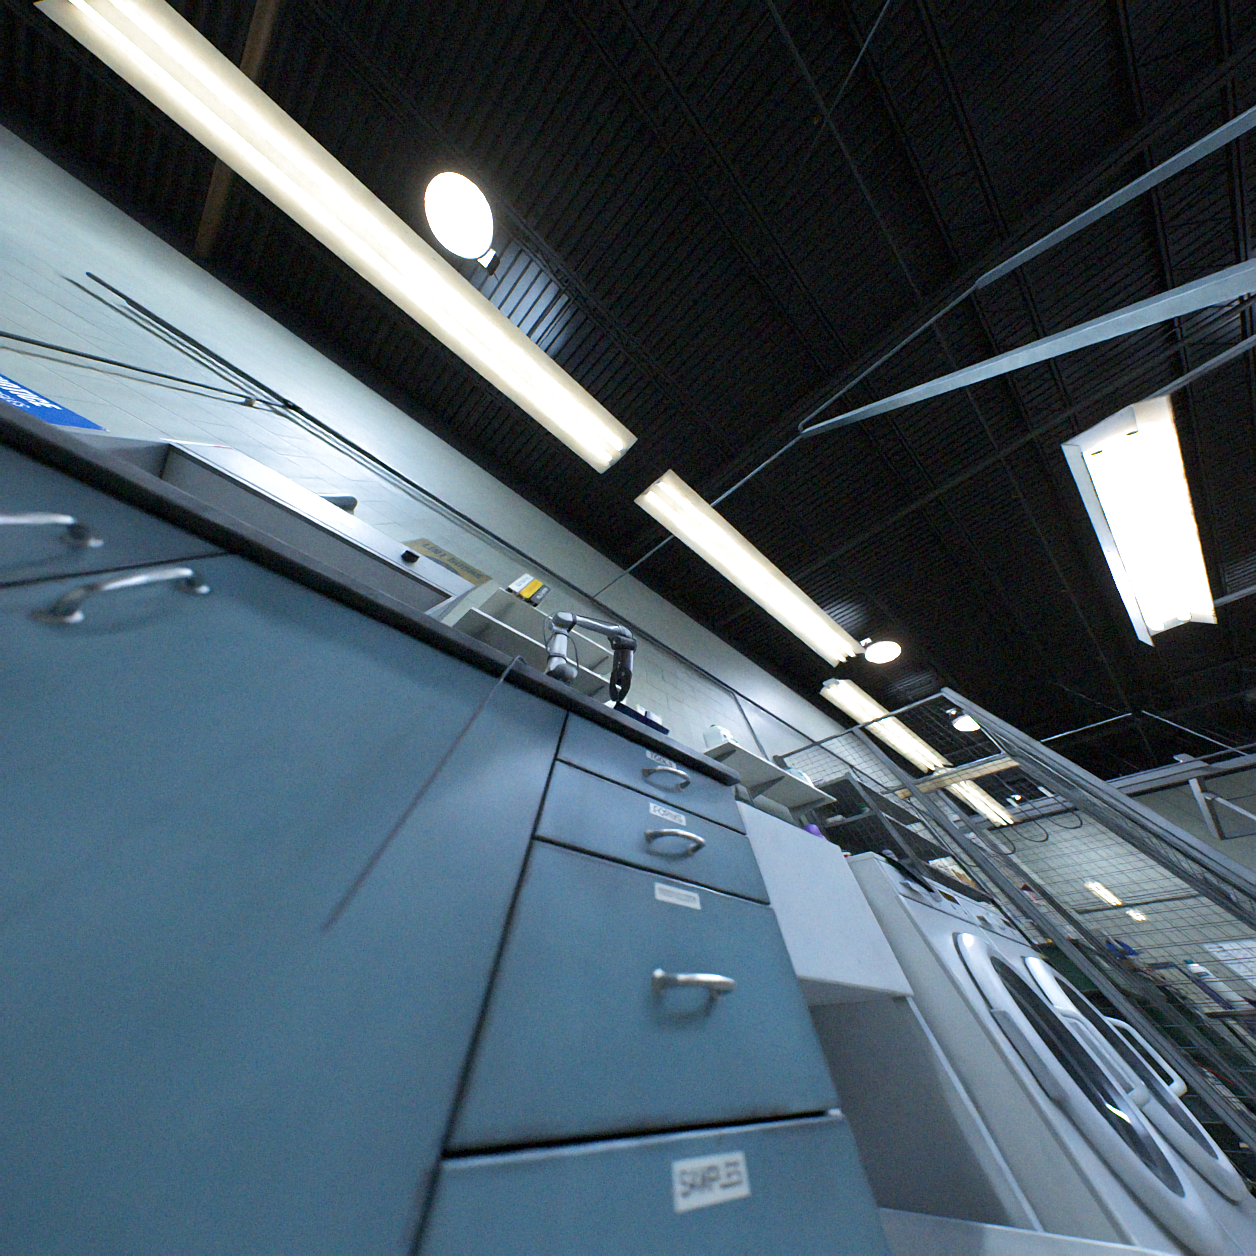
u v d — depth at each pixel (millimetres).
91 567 308
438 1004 239
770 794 2053
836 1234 282
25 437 344
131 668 272
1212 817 5703
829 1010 814
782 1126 317
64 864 191
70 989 167
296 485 877
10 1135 138
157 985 181
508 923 305
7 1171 134
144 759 240
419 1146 194
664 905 420
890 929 846
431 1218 180
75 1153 143
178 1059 170
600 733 610
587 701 616
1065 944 1333
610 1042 284
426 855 302
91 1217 137
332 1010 210
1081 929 2003
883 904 888
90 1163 143
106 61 1099
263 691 320
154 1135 154
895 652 5894
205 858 223
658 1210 231
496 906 307
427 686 446
